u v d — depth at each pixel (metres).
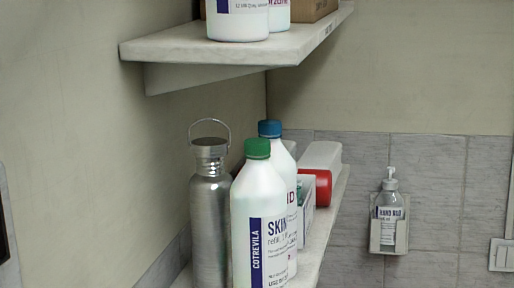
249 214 0.997
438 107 1.832
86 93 0.838
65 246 0.802
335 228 1.977
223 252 1.113
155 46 0.910
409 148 1.875
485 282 1.968
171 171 1.147
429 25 1.771
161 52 0.911
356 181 1.925
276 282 1.039
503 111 1.813
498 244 1.918
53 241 0.774
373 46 1.805
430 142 1.863
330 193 1.516
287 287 1.071
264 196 0.990
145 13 1.011
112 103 0.910
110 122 0.906
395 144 1.877
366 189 1.928
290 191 1.125
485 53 1.774
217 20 0.930
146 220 1.046
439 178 1.891
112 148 0.916
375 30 1.792
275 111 1.894
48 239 0.764
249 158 0.996
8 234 0.604
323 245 1.317
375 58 1.814
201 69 0.990
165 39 0.961
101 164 0.885
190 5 1.211
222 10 0.922
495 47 1.767
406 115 1.850
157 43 0.919
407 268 1.986
